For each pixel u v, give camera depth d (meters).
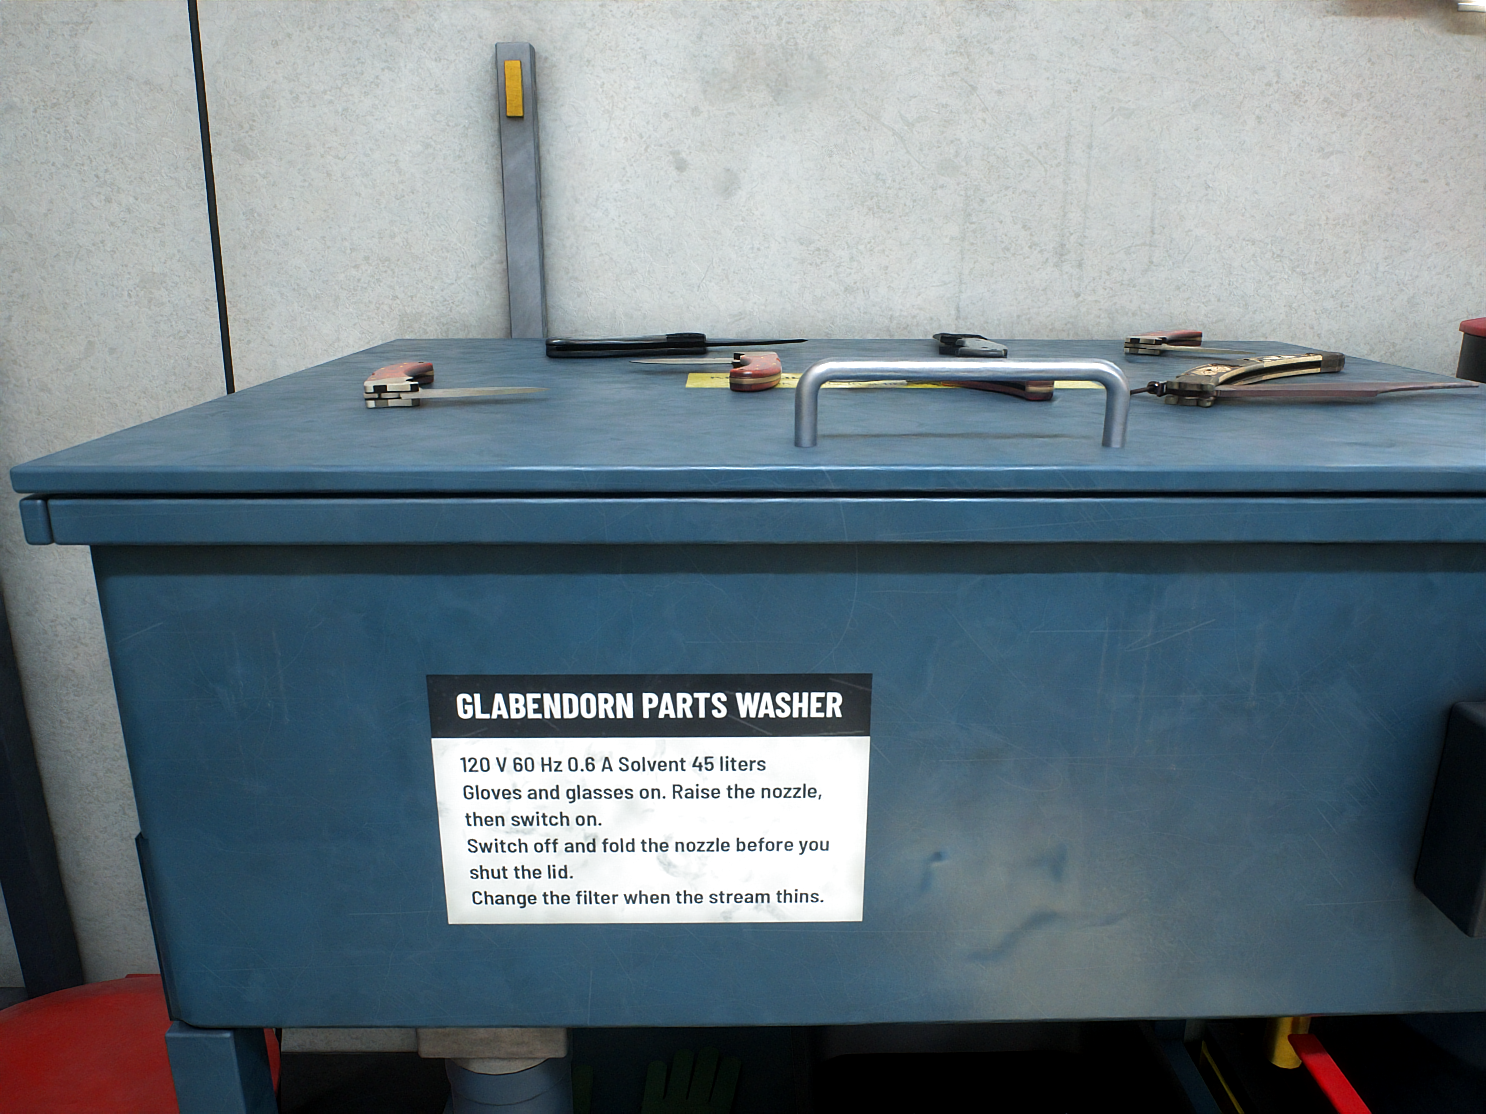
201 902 0.515
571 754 0.495
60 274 0.985
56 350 1.005
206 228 0.976
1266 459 0.460
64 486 0.441
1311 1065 0.582
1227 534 0.459
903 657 0.485
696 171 0.970
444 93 0.947
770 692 0.488
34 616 1.080
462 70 0.942
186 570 0.467
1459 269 1.007
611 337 0.823
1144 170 0.977
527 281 0.966
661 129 0.959
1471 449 0.485
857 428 0.528
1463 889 0.486
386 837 0.507
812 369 0.474
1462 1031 0.856
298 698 0.485
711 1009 0.538
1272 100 0.961
